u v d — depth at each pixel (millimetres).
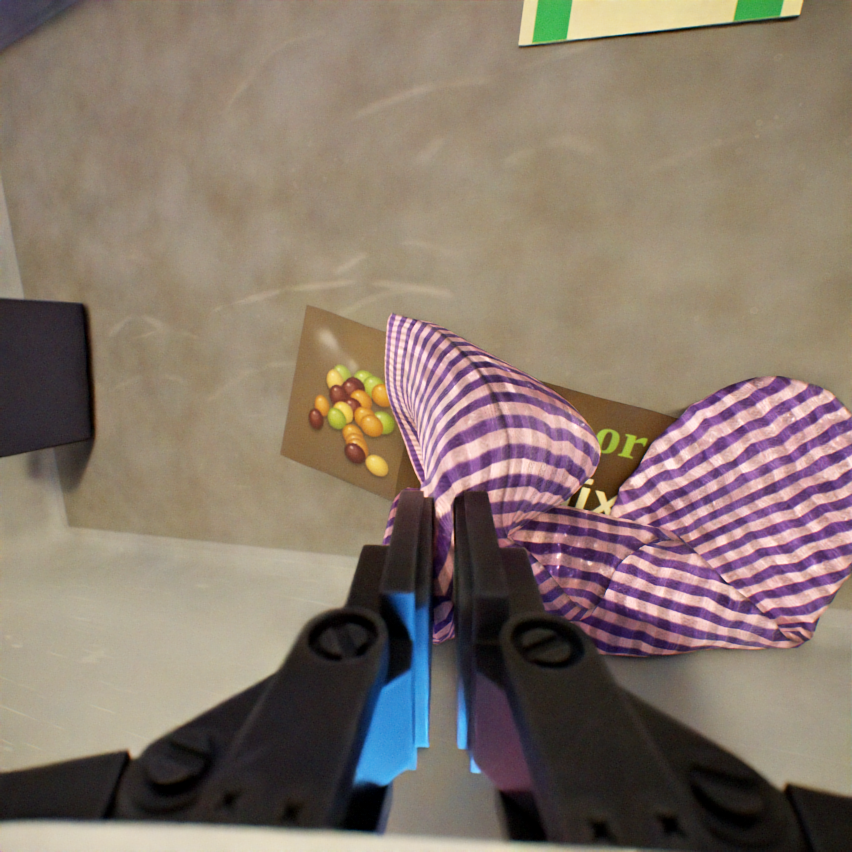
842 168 138
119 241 263
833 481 145
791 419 145
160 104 237
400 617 70
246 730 51
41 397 263
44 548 319
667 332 162
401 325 163
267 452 243
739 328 154
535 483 116
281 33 204
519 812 63
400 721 66
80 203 272
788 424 145
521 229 176
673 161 154
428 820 122
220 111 223
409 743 69
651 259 161
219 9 215
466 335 191
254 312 233
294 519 243
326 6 194
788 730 131
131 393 279
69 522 325
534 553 148
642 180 158
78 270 281
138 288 263
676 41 149
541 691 55
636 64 154
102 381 288
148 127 242
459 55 176
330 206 207
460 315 191
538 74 166
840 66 135
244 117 218
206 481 264
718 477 151
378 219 199
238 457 252
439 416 120
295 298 222
